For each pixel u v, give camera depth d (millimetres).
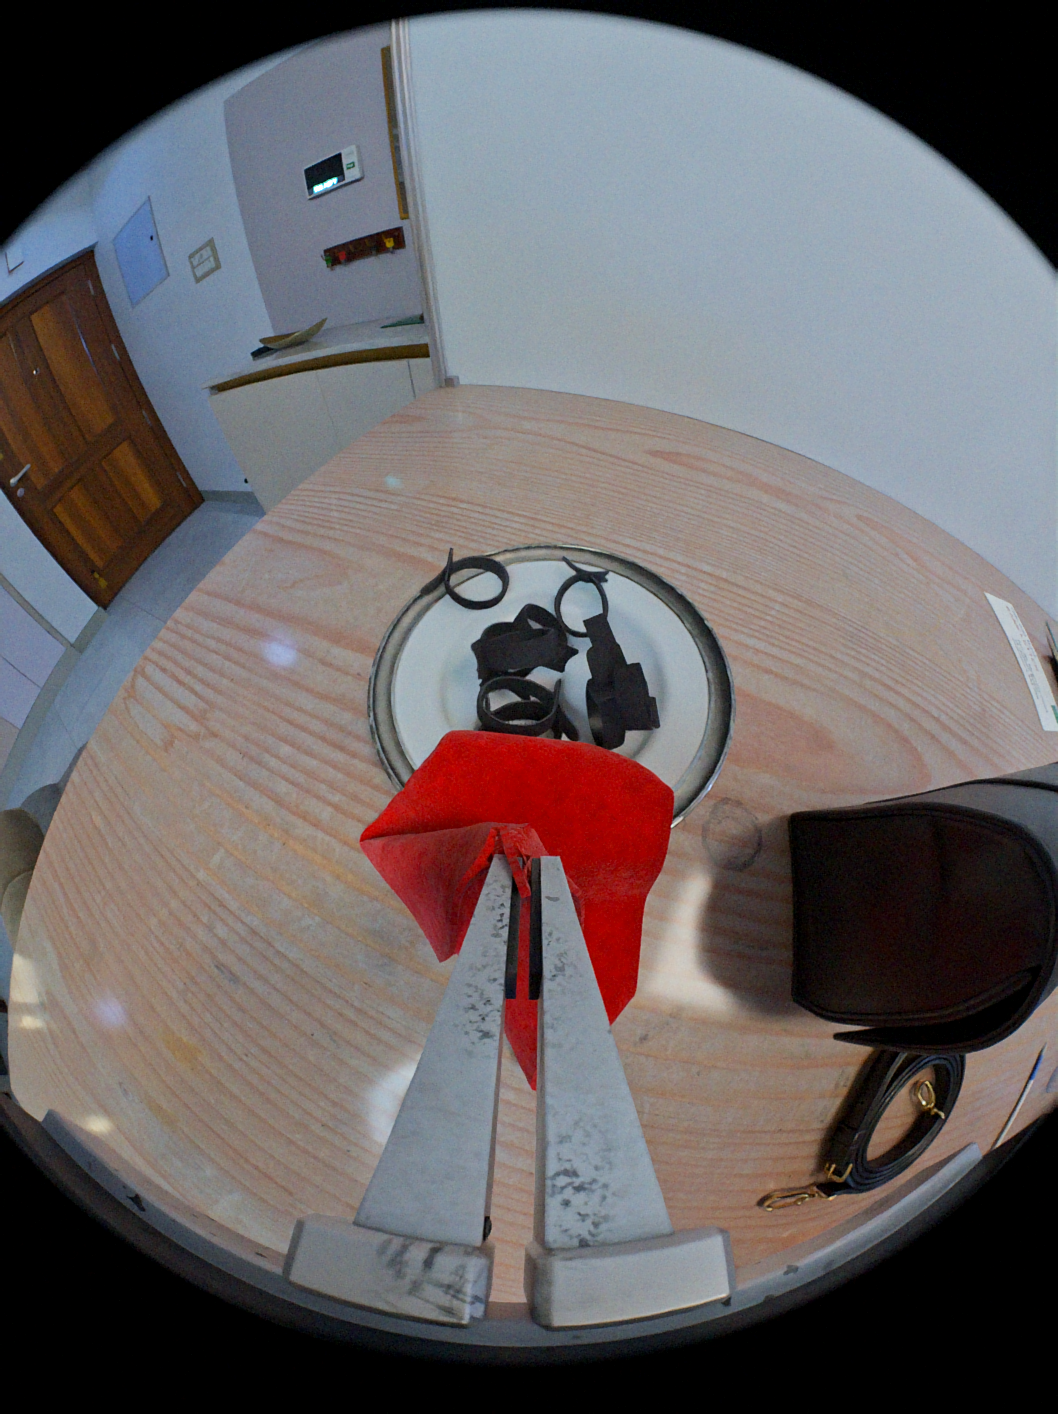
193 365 1112
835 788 207
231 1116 109
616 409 478
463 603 253
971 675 240
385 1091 135
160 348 1011
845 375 302
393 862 151
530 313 417
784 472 398
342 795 222
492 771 175
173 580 1660
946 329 153
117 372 1035
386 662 236
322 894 192
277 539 357
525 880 76
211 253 591
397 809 180
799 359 321
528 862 86
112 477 1374
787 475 394
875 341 238
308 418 877
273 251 626
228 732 246
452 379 537
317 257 662
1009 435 183
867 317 219
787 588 293
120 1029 122
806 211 143
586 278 347
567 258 328
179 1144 79
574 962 57
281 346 790
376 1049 148
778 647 263
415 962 175
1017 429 165
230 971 164
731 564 308
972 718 218
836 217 127
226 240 556
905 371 242
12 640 969
